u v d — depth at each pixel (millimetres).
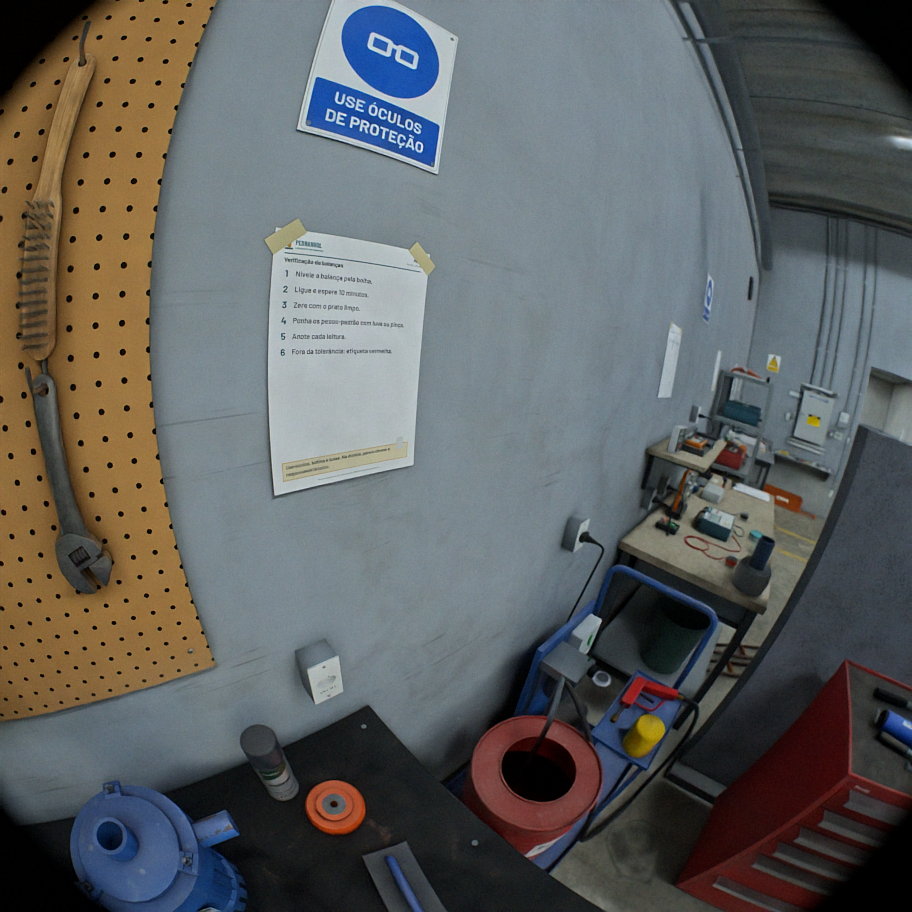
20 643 191
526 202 551
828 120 1622
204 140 231
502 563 852
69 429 220
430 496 611
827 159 2162
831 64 973
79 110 118
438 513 638
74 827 131
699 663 1598
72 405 218
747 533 1660
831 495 3875
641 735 768
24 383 178
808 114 1736
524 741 951
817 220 3292
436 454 591
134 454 273
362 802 439
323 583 507
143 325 248
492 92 422
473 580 787
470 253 509
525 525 870
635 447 1307
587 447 986
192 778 398
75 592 243
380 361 465
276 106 260
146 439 279
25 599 199
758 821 514
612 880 726
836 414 3739
